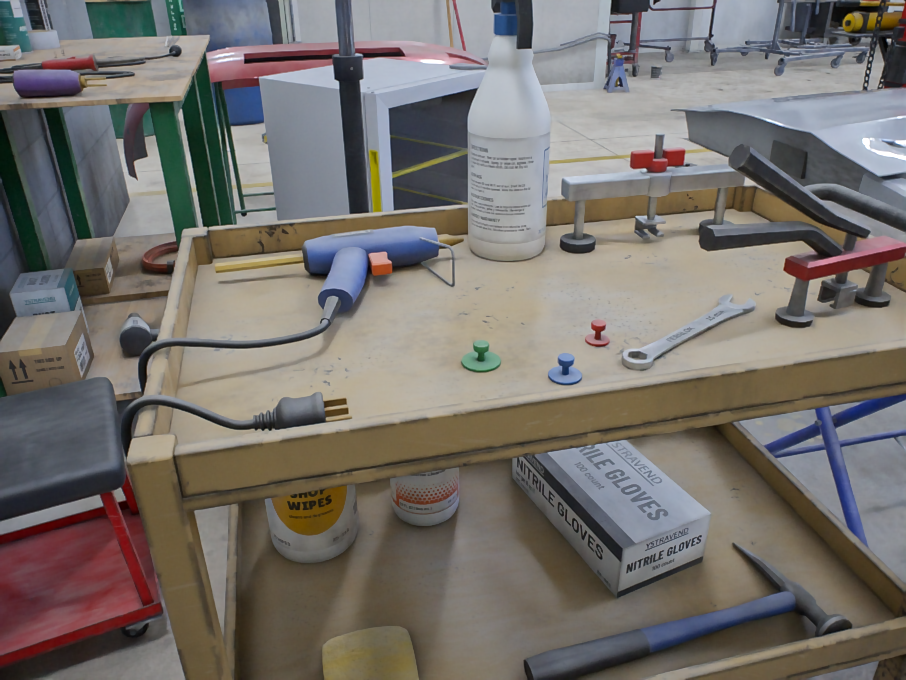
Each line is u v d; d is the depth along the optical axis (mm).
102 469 1221
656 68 7110
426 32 6177
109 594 1424
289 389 592
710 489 997
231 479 478
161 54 2162
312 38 5987
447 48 3317
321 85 1910
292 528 858
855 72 7400
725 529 929
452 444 508
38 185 2460
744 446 1049
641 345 650
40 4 2385
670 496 872
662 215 959
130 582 1451
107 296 2369
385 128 1851
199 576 507
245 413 562
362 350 647
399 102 1864
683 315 701
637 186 830
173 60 2043
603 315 703
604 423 533
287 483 490
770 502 972
